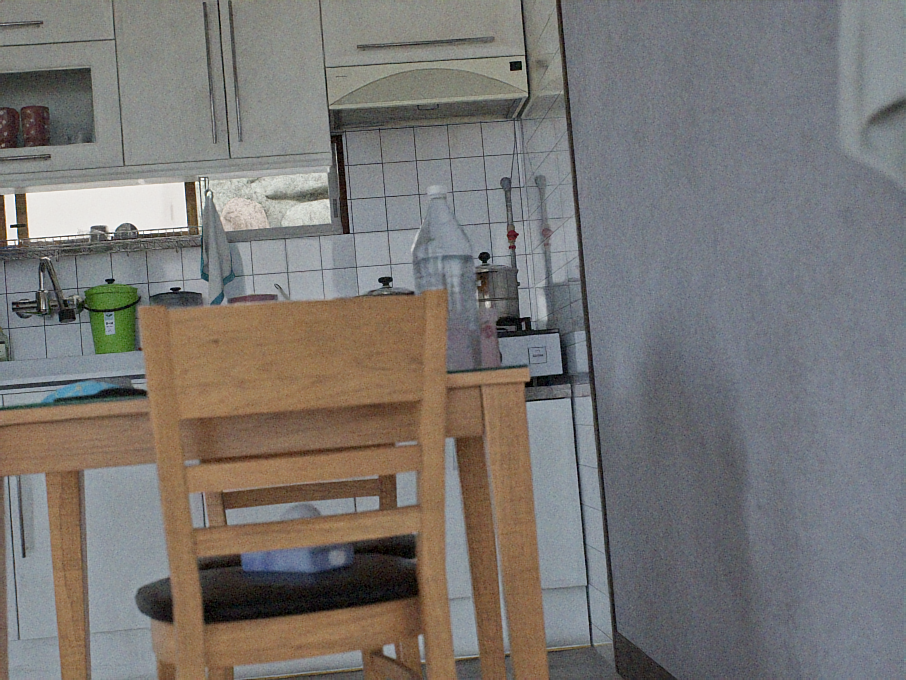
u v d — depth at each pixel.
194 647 1.775
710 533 2.382
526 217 4.323
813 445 1.816
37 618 3.564
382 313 1.827
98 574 3.583
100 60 3.928
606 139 2.995
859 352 1.628
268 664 3.650
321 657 3.663
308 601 1.833
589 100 3.151
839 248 1.665
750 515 2.132
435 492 1.883
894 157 1.254
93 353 4.205
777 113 1.853
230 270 3.986
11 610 3.563
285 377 1.782
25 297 4.198
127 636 3.626
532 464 3.690
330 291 4.273
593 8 3.022
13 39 3.914
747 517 2.149
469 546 2.662
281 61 3.969
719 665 2.392
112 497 3.597
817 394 1.785
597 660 3.527
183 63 3.946
